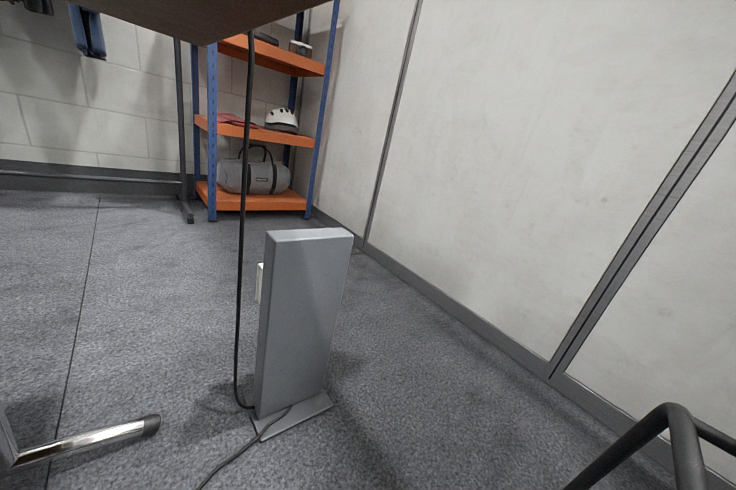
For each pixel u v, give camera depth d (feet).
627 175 2.408
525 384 2.944
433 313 3.852
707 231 2.113
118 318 2.671
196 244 4.289
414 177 4.224
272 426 2.010
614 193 2.479
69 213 4.388
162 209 5.254
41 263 3.188
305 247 1.618
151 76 5.099
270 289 1.607
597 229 2.588
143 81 5.067
